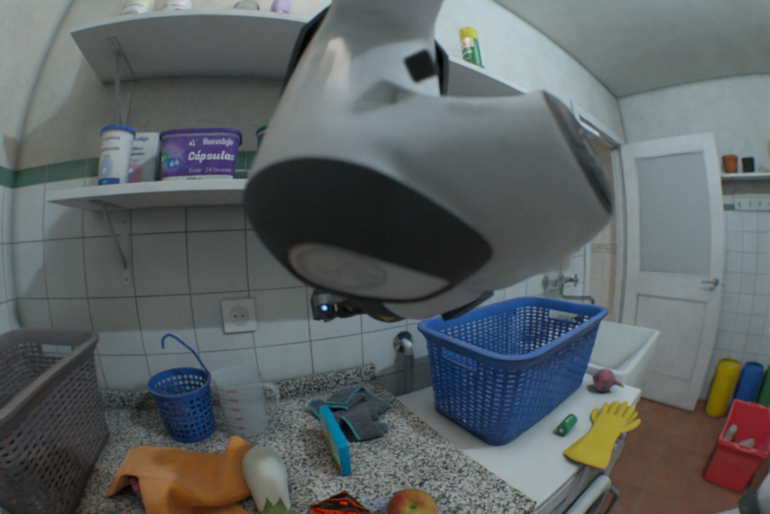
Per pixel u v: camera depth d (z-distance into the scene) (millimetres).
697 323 1251
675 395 1310
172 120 575
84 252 478
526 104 104
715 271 1134
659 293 1570
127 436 405
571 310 833
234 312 665
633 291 1785
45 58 316
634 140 1817
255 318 690
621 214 1896
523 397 529
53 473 138
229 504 316
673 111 1418
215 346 647
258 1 636
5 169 281
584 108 1494
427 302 199
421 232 105
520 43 1184
